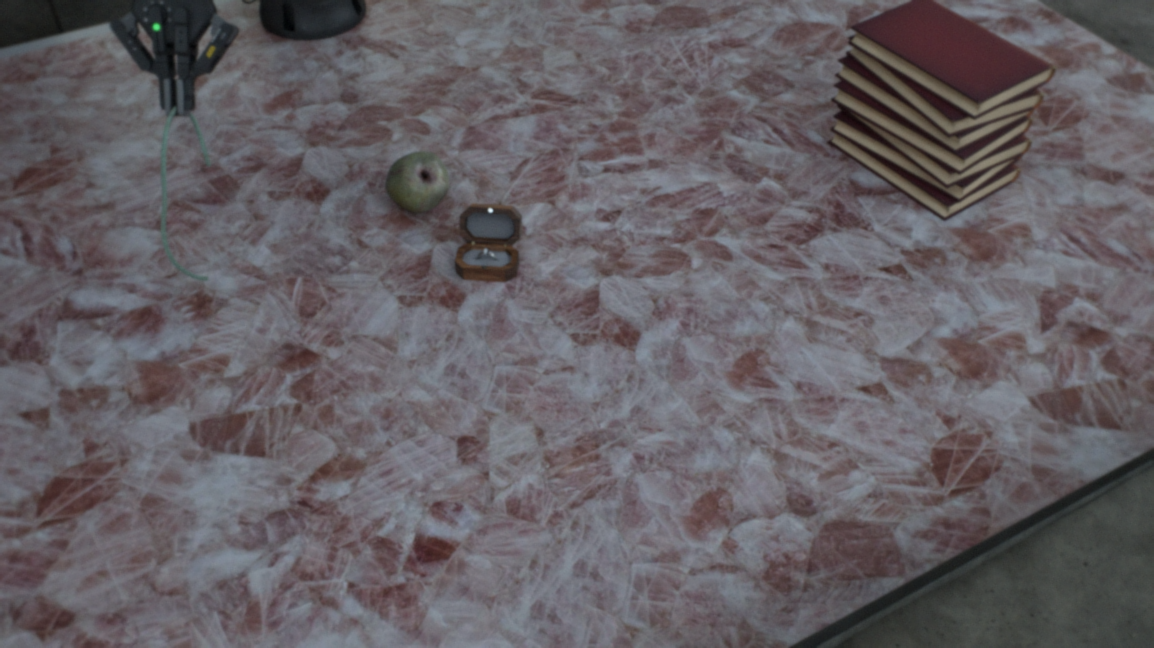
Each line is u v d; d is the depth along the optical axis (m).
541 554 1.032
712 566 1.025
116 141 1.468
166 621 0.982
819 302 1.268
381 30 1.665
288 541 1.040
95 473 1.093
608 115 1.519
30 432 1.128
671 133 1.491
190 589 1.004
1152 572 0.920
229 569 1.019
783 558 1.032
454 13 1.701
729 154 1.460
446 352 1.209
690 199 1.395
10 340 1.216
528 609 0.992
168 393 1.165
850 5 1.727
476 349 1.213
